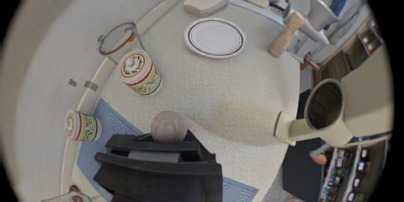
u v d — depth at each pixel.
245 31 0.328
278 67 0.283
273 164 0.213
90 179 0.213
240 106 0.258
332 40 0.558
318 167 0.388
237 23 0.341
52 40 0.090
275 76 0.275
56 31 0.089
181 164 0.058
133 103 0.276
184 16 0.364
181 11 0.377
